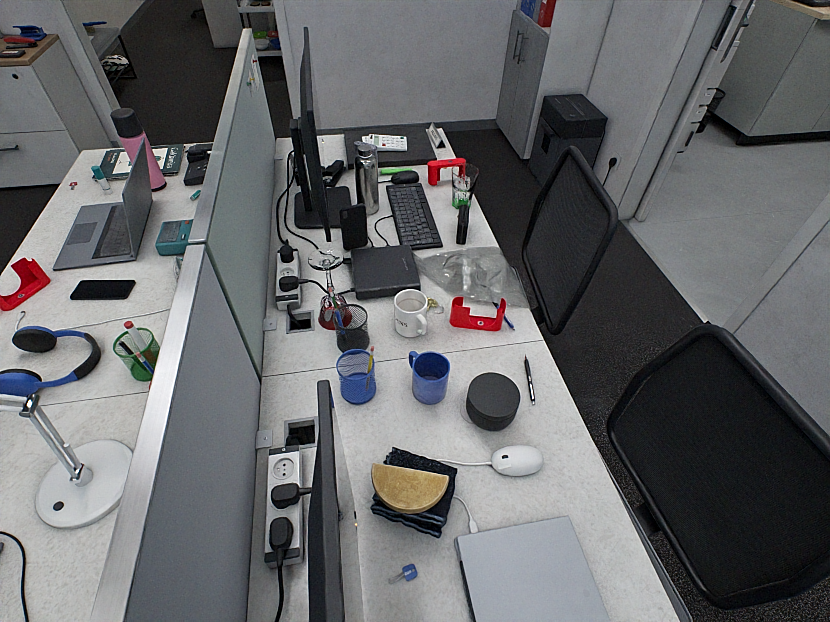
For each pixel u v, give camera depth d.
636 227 2.729
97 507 0.825
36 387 0.988
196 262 0.720
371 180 1.407
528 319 1.192
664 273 2.445
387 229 1.447
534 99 2.854
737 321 1.948
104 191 1.539
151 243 1.373
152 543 0.464
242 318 0.952
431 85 3.272
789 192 3.039
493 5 2.969
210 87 4.034
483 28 3.059
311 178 1.180
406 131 1.865
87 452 0.896
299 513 0.806
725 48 2.057
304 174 1.378
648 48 2.307
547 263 1.484
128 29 5.052
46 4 2.565
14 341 1.039
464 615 0.739
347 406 1.002
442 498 0.792
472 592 0.747
